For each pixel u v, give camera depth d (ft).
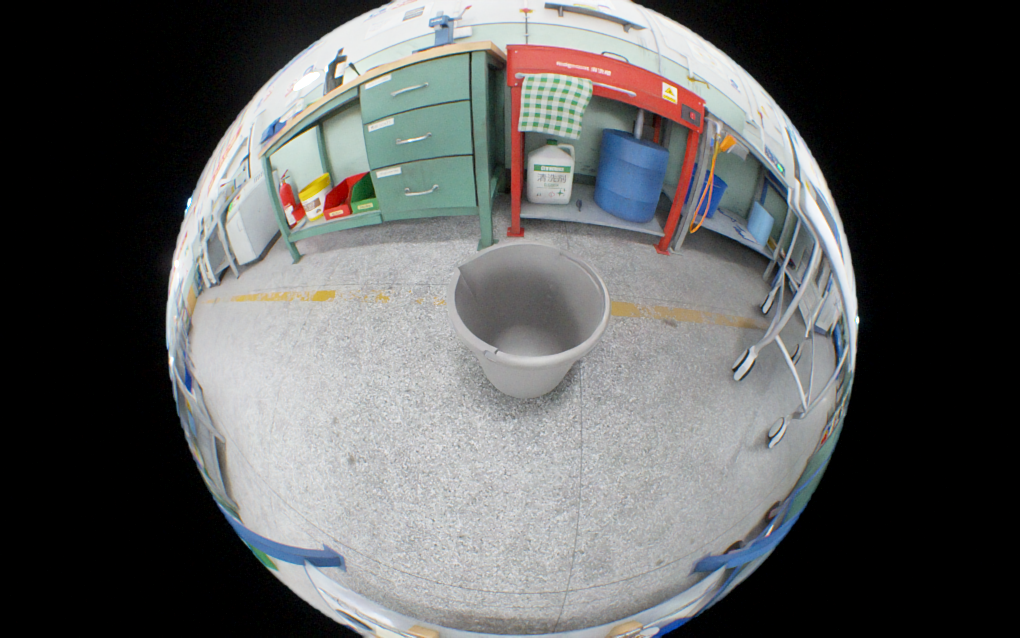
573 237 3.438
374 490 1.580
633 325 2.568
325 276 3.093
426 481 1.692
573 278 1.795
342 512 1.366
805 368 1.906
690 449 1.742
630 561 1.154
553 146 2.764
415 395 2.131
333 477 1.571
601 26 0.911
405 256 3.227
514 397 2.141
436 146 2.146
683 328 2.543
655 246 3.411
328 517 1.277
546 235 3.449
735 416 1.841
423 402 2.097
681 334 2.495
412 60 1.080
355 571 0.907
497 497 1.643
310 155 3.158
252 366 2.123
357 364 2.286
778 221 2.981
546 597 0.998
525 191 3.649
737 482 1.347
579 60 1.306
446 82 1.488
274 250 3.900
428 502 1.583
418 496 1.606
